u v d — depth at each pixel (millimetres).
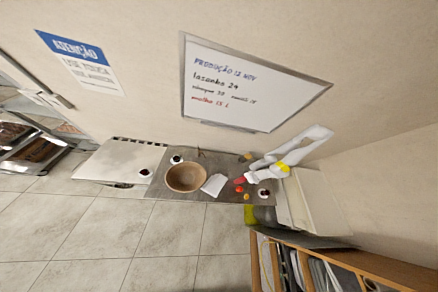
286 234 1297
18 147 1114
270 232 1351
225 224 1594
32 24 425
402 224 786
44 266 1042
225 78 560
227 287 1254
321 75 533
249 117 798
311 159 1433
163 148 1168
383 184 906
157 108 778
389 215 844
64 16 401
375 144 1004
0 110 961
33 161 1312
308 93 609
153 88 641
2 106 910
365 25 384
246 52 468
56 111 857
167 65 529
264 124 857
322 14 367
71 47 482
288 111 730
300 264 964
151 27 415
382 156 949
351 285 681
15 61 547
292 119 807
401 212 801
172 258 1275
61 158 1554
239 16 380
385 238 834
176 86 622
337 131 902
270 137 1029
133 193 1531
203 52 468
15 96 1889
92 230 1244
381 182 918
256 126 883
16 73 602
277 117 783
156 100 716
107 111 831
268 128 898
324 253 799
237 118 813
